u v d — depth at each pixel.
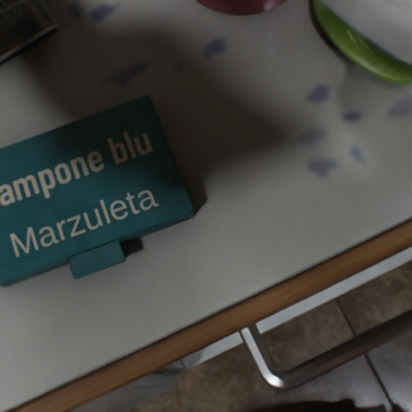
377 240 0.368
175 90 0.393
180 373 1.233
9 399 0.353
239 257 0.369
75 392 0.353
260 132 0.385
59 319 0.363
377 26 0.400
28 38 0.394
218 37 0.400
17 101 0.394
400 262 1.157
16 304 0.365
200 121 0.388
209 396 1.222
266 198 0.376
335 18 0.391
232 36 0.400
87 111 0.391
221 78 0.394
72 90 0.395
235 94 0.391
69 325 0.362
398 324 0.431
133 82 0.395
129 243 0.372
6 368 0.357
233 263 0.368
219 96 0.391
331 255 0.368
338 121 0.386
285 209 0.374
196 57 0.398
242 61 0.396
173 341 0.358
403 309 1.250
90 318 0.363
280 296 0.363
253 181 0.379
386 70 0.382
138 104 0.374
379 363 1.227
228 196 0.377
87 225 0.358
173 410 1.217
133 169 0.365
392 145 0.382
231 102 0.390
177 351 0.357
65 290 0.367
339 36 0.387
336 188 0.376
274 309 0.363
